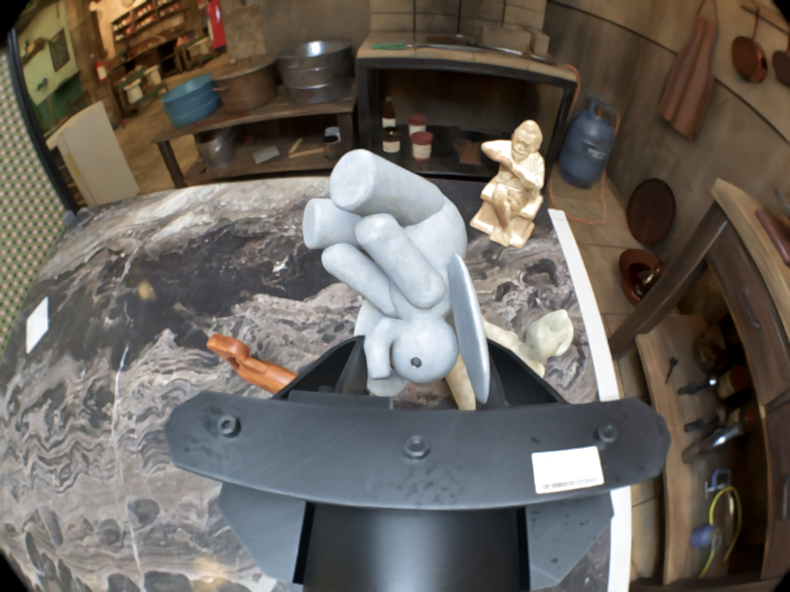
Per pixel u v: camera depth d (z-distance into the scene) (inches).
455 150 66.01
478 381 4.16
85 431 10.62
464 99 68.31
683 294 31.22
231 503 2.87
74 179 47.71
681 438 29.75
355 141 71.71
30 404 10.40
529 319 15.25
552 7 45.47
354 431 2.37
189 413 2.42
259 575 8.48
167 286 16.19
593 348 14.42
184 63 167.99
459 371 10.85
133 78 114.96
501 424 2.36
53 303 15.23
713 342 33.09
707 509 22.70
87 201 54.09
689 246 27.58
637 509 32.08
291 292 16.01
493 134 71.14
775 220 17.31
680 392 32.67
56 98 81.62
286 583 8.43
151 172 80.98
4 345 12.10
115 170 61.58
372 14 48.97
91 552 6.65
